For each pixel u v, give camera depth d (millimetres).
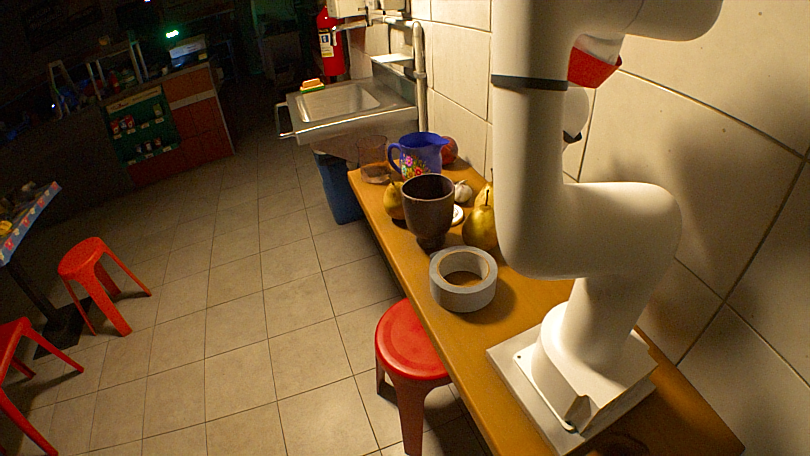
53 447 950
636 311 311
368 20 1107
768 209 281
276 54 4685
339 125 1061
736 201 317
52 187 1288
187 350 1422
